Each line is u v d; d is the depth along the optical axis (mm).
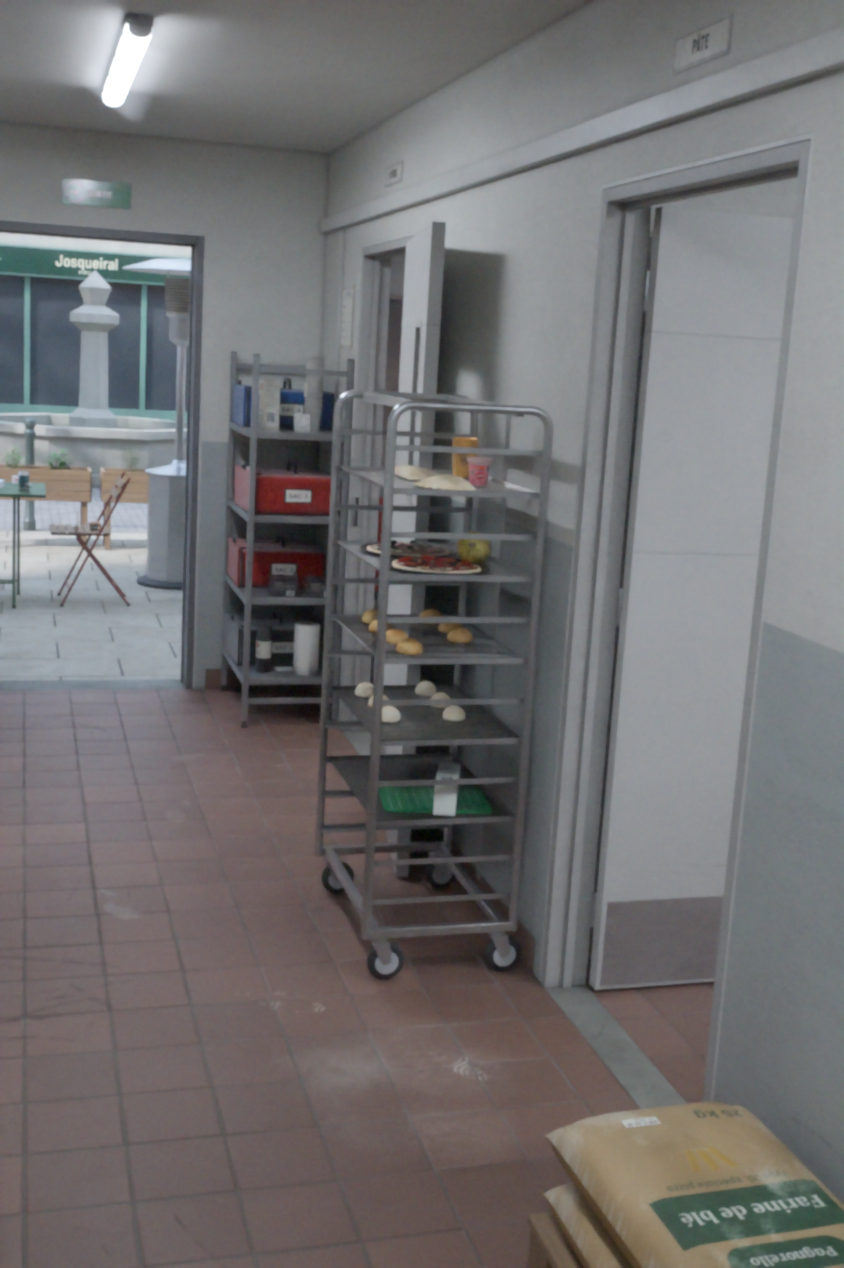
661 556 3597
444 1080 3300
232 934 4047
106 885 4352
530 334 3938
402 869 4537
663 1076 3377
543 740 3831
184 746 5885
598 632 3635
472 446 3988
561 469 3709
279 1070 3303
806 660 2547
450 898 3825
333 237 6450
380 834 4953
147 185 6347
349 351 6127
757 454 3612
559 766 3717
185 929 4062
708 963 3880
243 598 6175
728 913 2825
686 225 3437
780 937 2631
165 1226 2698
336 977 3808
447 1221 2764
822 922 2493
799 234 2573
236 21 3965
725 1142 2462
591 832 3760
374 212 5571
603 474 3561
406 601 4505
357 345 5980
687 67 3002
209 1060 3330
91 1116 3062
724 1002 2840
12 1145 2937
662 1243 2193
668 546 3596
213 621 6826
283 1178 2875
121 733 6022
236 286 6540
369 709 4039
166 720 6270
